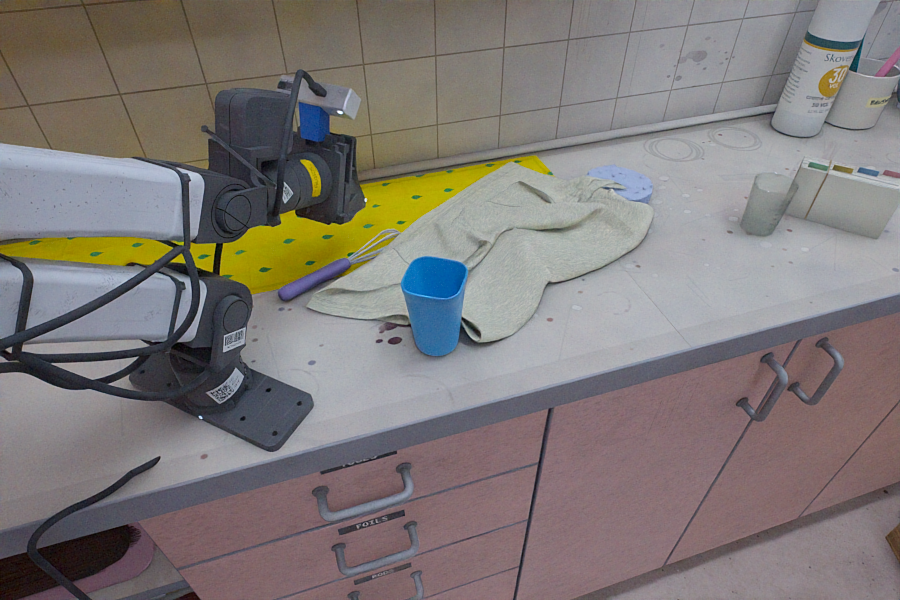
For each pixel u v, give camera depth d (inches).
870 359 33.69
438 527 30.77
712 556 53.45
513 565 37.81
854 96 39.46
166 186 16.92
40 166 13.64
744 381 30.53
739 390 31.05
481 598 40.09
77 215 14.84
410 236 30.85
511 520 33.05
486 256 28.78
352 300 27.72
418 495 27.84
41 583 28.37
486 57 33.82
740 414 33.14
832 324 27.84
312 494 24.77
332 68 31.54
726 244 31.01
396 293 27.87
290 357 25.20
